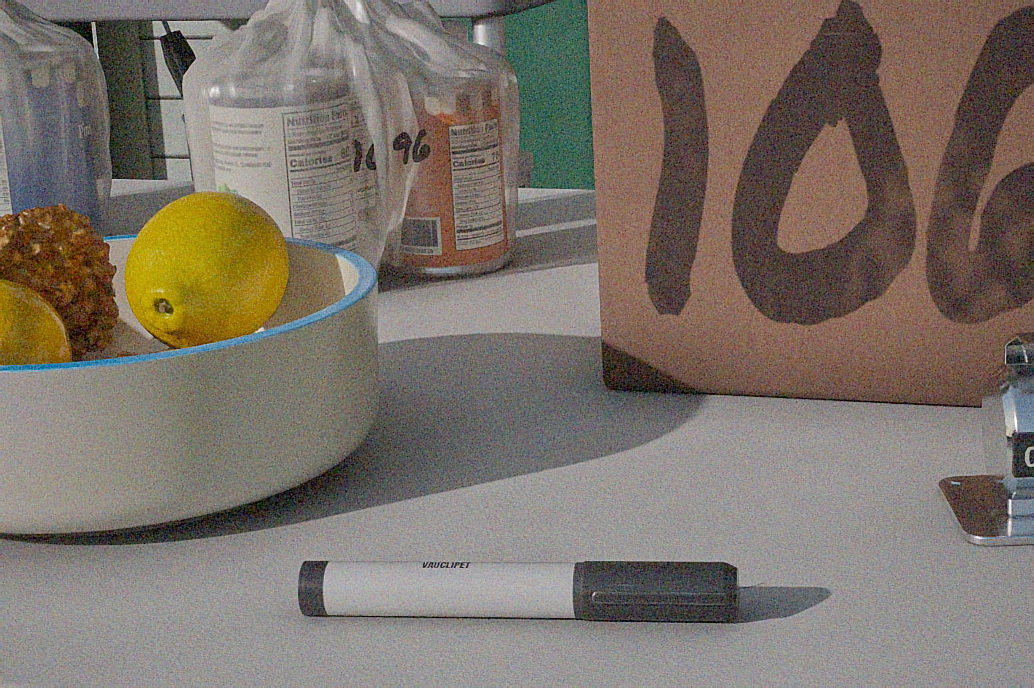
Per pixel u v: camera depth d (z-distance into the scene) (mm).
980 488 698
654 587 601
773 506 702
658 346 834
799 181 793
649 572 603
